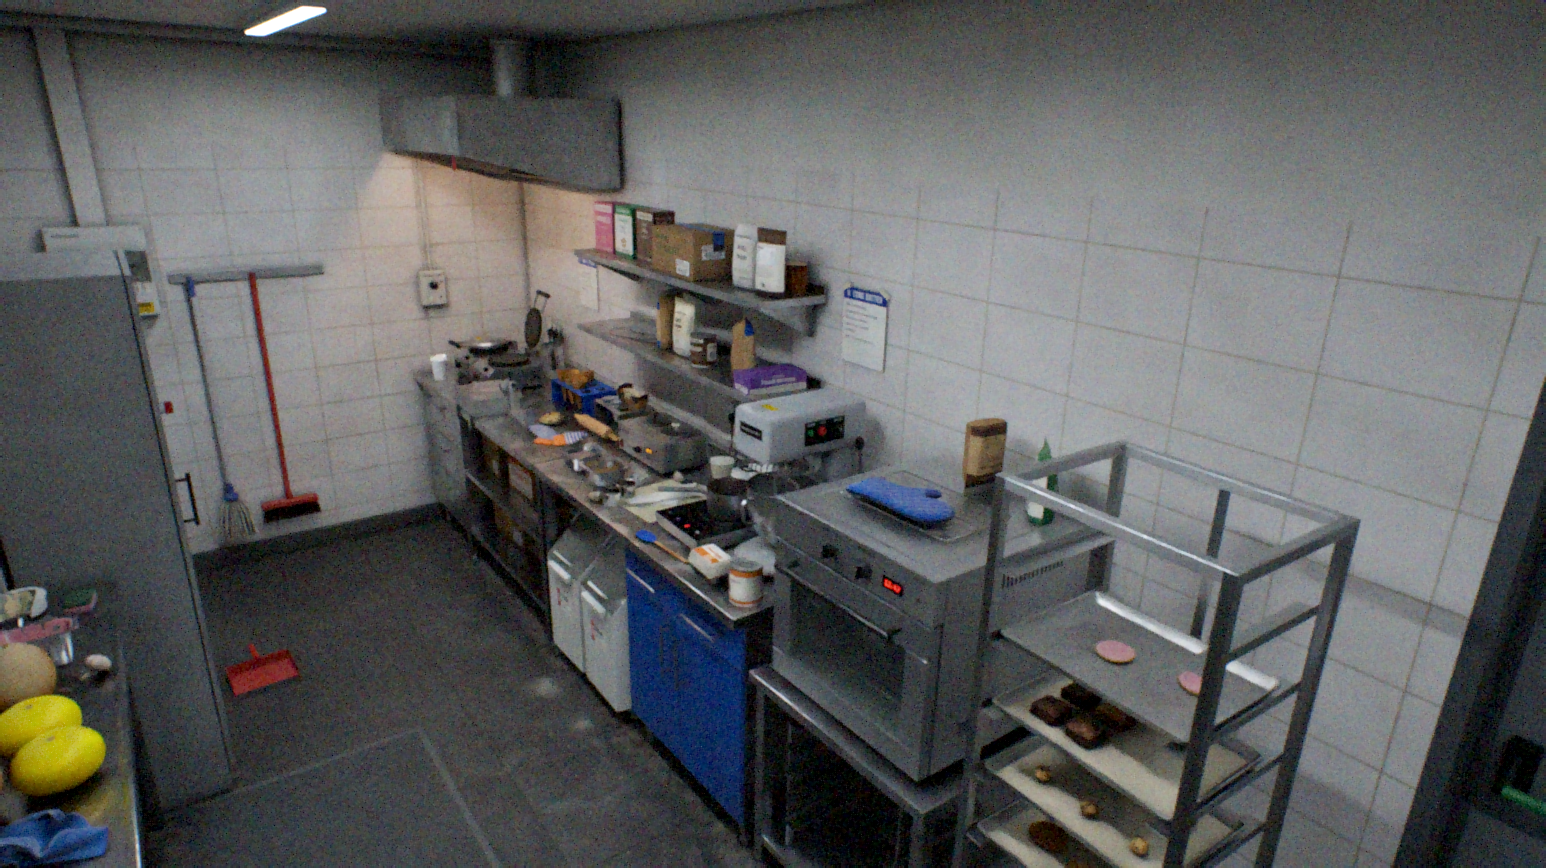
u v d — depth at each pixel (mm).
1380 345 1769
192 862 2859
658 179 3891
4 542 2596
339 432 4900
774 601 2547
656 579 3064
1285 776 1764
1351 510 1866
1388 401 1775
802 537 2383
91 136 3941
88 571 2738
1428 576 1772
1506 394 1620
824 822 2881
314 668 3880
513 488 4456
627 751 3427
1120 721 1837
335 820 3045
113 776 1937
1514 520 1643
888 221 2812
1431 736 1820
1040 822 2039
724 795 2944
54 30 3743
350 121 4519
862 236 2920
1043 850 1977
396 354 4968
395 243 4806
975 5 2401
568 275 4824
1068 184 2272
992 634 1861
